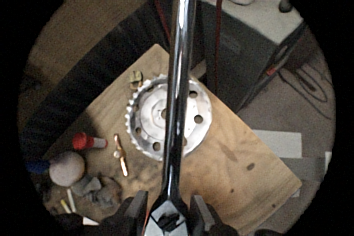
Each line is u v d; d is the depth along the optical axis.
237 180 0.365
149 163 0.433
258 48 0.453
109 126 0.502
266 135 1.140
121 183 0.438
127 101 0.510
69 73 0.528
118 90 0.533
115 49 0.582
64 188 0.486
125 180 0.438
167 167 0.073
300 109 1.127
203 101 0.419
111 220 0.051
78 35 0.347
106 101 0.534
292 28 0.361
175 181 0.074
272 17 0.384
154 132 0.421
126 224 0.052
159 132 0.418
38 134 0.612
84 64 0.543
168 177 0.074
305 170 0.557
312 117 1.084
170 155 0.072
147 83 0.484
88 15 0.326
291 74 1.217
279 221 0.953
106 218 0.054
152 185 0.415
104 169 0.464
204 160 0.398
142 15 0.559
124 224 0.052
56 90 0.527
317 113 1.078
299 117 1.115
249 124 1.207
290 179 0.332
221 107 0.425
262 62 0.486
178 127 0.069
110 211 0.423
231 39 0.533
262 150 0.368
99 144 0.451
